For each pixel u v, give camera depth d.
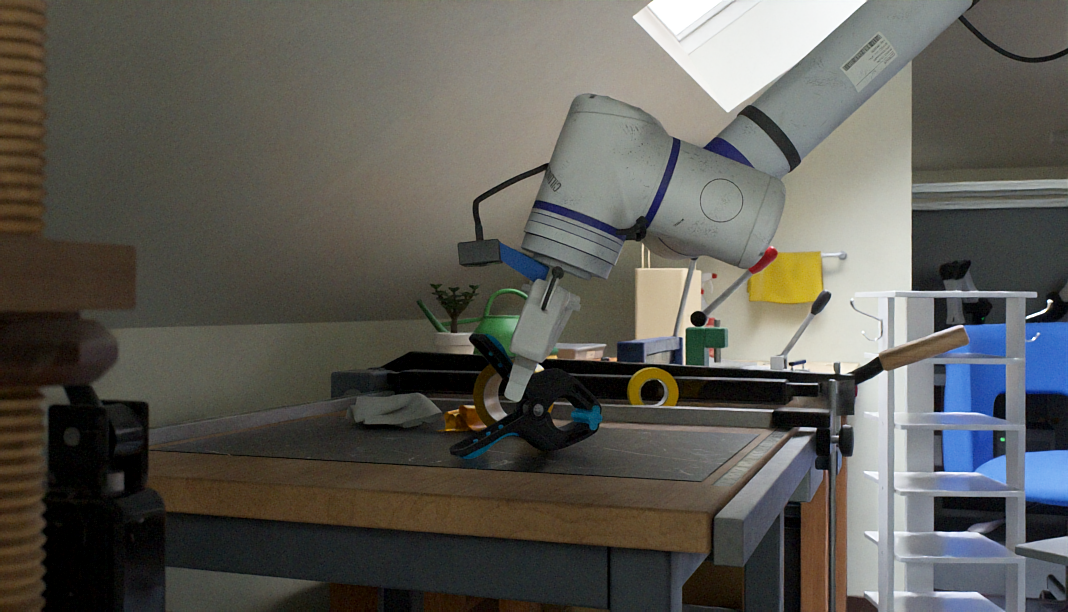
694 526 0.836
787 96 1.247
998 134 9.802
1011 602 2.367
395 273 2.976
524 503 0.880
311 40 1.660
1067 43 6.386
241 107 1.721
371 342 3.273
